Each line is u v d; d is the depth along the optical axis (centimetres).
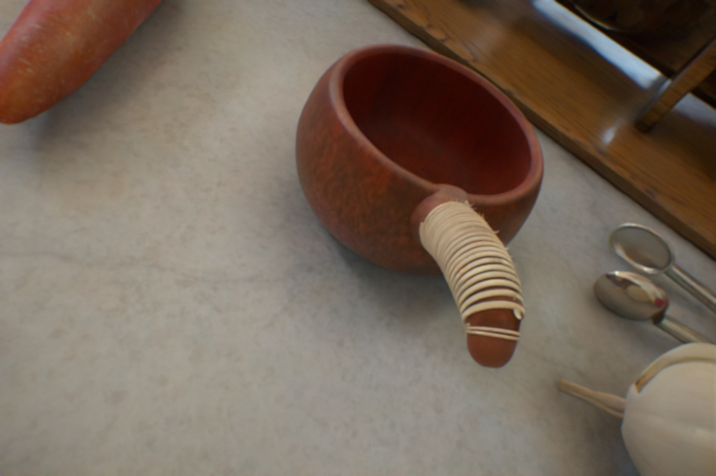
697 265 27.4
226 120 21.4
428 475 15.0
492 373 18.1
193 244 17.1
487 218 15.5
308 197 17.5
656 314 21.5
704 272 27.2
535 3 41.3
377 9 33.1
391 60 19.8
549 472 16.5
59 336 13.8
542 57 34.8
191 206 18.0
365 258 17.6
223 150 20.3
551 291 22.0
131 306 15.0
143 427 13.1
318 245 19.0
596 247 25.2
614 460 17.6
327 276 18.2
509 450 16.4
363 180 15.0
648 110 31.8
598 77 36.1
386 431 15.4
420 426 15.9
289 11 28.9
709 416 14.0
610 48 40.9
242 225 18.3
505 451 16.4
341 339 16.8
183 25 24.5
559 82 33.2
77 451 12.3
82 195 16.7
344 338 16.9
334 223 16.7
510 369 18.5
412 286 19.3
